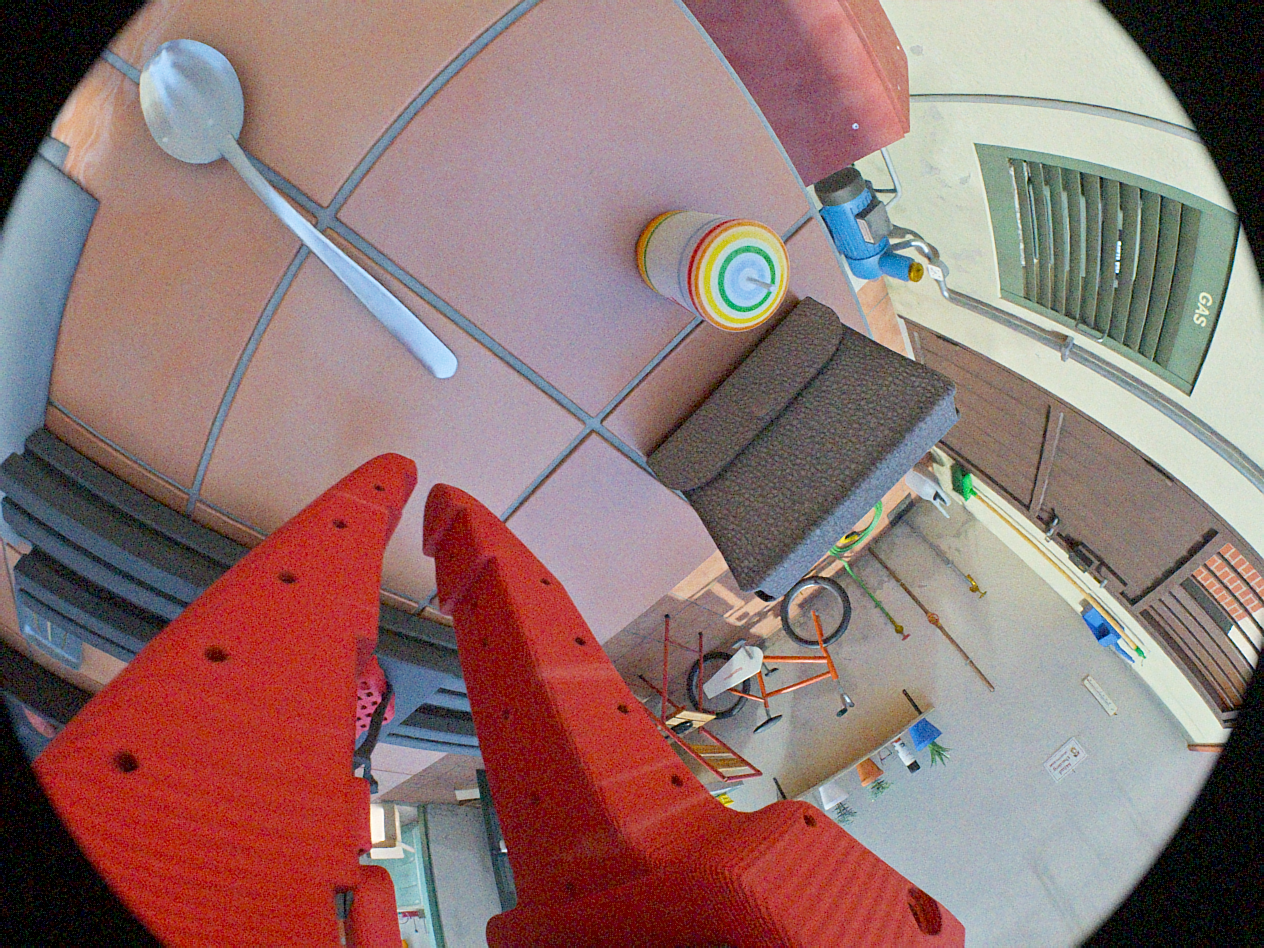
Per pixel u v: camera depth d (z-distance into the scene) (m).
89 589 0.130
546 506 0.234
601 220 0.158
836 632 1.944
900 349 1.463
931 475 1.879
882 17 0.388
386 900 0.091
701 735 2.434
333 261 0.125
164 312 0.111
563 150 0.137
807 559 0.158
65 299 0.080
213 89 0.074
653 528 0.271
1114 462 0.740
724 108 0.142
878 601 2.132
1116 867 0.556
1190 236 0.241
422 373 0.171
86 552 0.108
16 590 0.108
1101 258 0.483
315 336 0.145
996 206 0.621
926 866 1.218
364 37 0.089
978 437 1.447
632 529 0.266
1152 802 0.603
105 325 0.098
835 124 0.411
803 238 0.188
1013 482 1.375
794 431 0.176
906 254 1.034
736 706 2.083
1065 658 1.292
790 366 0.187
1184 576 0.562
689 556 0.301
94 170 0.064
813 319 0.189
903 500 2.150
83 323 0.091
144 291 0.102
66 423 0.104
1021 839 0.995
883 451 0.142
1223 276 0.210
